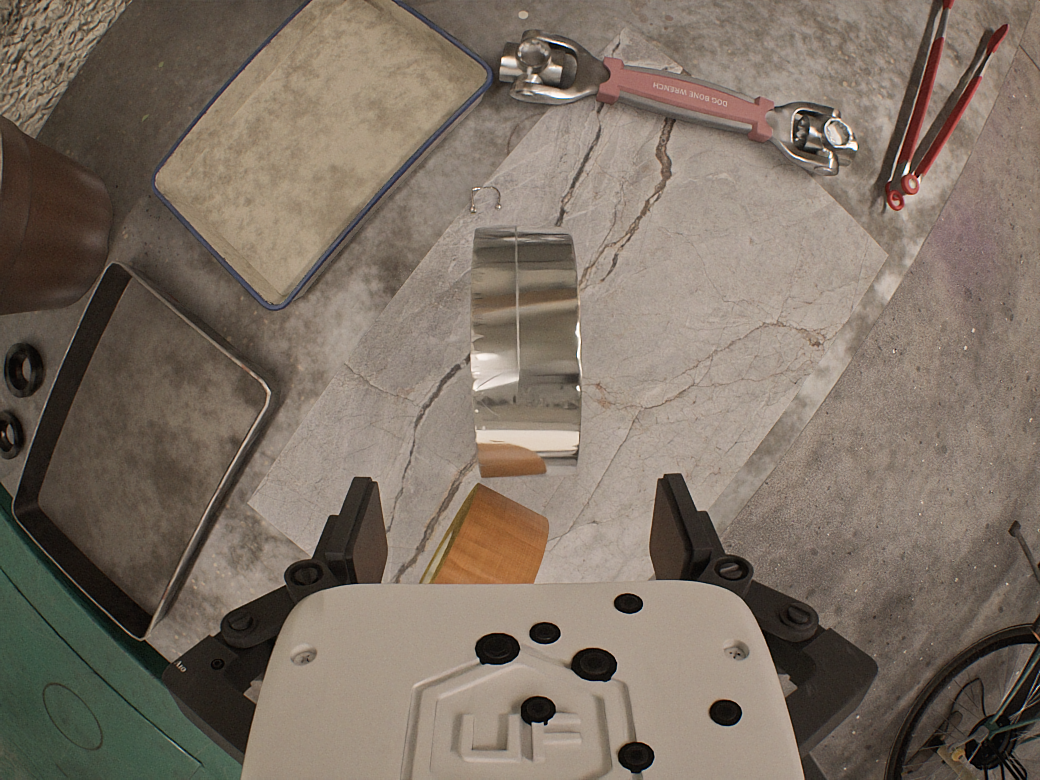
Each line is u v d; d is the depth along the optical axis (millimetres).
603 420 410
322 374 408
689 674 101
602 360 407
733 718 91
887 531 1325
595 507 415
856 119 393
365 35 386
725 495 416
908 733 1295
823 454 1308
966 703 1381
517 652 107
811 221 399
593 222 399
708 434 411
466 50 361
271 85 389
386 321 404
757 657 105
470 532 305
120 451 410
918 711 1322
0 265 267
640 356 406
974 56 386
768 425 411
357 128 392
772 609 140
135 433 409
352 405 408
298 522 415
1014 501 1325
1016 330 1285
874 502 1319
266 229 398
